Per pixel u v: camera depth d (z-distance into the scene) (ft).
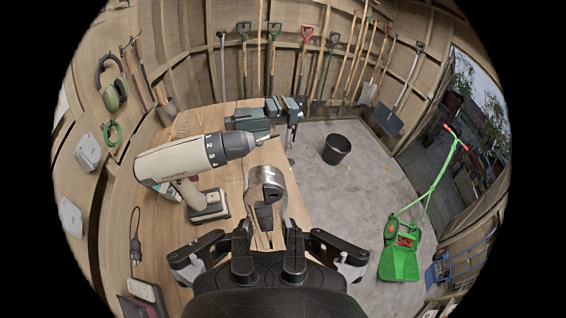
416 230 2.930
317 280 0.172
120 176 0.815
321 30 3.521
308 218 1.153
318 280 0.172
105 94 0.474
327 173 4.990
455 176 5.097
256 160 1.519
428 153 6.687
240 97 5.178
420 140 7.587
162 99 1.498
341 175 4.973
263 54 4.119
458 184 4.593
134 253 0.545
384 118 5.488
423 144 7.162
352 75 5.090
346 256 0.231
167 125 1.761
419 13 1.500
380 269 2.557
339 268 0.215
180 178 0.578
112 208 0.584
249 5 2.613
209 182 1.288
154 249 0.737
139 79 1.116
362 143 6.292
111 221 0.512
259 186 0.328
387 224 3.545
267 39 3.559
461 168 4.754
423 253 2.635
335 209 4.100
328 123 7.028
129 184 0.953
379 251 3.100
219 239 0.305
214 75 3.977
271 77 4.358
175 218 0.990
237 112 1.555
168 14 1.433
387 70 4.724
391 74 4.749
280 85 5.262
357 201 4.299
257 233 0.474
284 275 0.177
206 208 0.932
